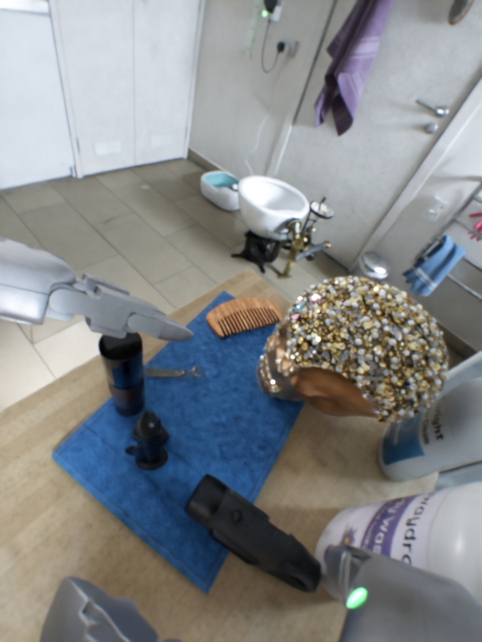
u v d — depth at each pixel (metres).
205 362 0.364
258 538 0.218
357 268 1.720
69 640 0.072
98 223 1.687
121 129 1.927
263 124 1.906
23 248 0.165
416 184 1.482
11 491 0.238
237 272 1.711
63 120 1.632
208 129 2.228
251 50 1.713
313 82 1.583
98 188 1.910
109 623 0.070
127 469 0.269
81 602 0.079
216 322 0.397
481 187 1.244
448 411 0.265
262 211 1.410
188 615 0.218
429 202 1.491
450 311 1.677
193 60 1.961
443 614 0.057
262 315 0.427
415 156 1.437
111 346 0.213
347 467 0.327
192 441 0.300
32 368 1.072
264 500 0.285
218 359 0.371
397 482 0.329
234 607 0.227
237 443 0.311
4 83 1.333
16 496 0.237
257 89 1.813
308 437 0.339
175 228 1.833
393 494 0.319
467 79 1.173
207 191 2.085
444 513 0.164
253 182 1.636
